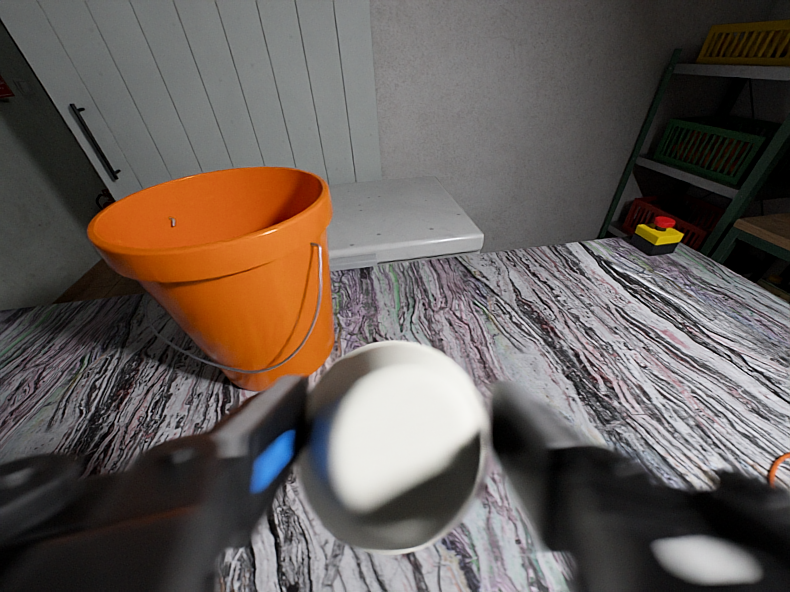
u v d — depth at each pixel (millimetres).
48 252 1967
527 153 1464
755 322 573
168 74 1016
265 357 417
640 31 1247
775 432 412
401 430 71
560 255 771
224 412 453
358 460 68
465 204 1563
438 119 1300
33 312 643
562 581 302
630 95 1393
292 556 322
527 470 67
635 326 572
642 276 694
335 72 1098
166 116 1081
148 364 528
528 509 65
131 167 1152
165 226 435
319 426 80
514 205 1621
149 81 1017
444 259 769
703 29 1288
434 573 309
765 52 1078
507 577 305
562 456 59
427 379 77
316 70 1084
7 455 411
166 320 615
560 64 1264
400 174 1408
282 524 344
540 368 502
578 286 671
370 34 1053
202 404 465
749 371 489
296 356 447
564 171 1558
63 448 417
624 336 553
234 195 490
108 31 932
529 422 67
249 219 514
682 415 434
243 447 57
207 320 353
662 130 1526
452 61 1186
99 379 505
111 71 985
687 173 1312
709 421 426
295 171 464
